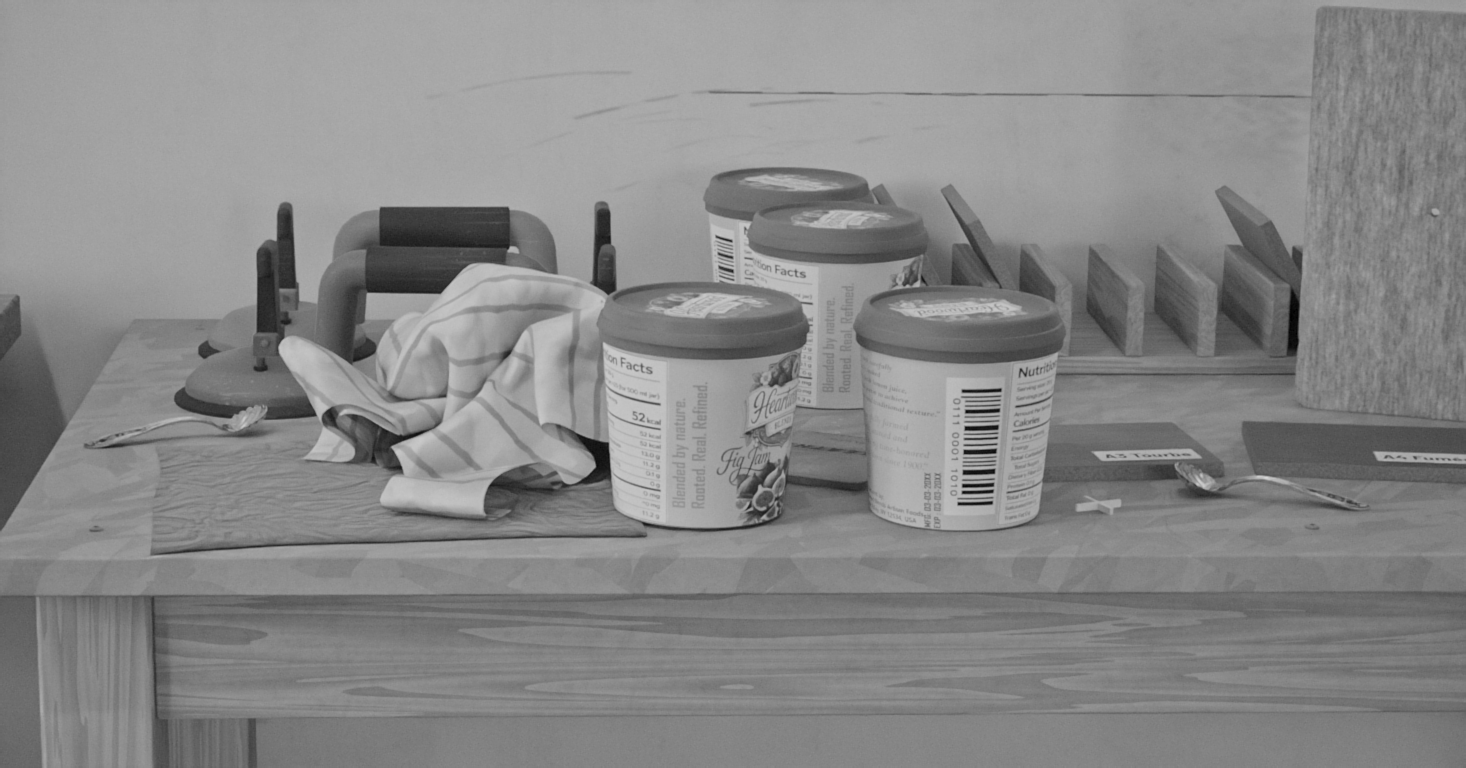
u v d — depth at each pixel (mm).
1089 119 2174
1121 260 2199
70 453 1792
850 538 1641
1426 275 1907
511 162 2156
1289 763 2295
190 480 1728
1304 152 2189
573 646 1650
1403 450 1810
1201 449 1805
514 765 2259
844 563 1612
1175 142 2181
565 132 2153
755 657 1657
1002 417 1641
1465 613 1676
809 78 2155
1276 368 2041
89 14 2114
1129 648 1669
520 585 1604
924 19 2150
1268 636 1672
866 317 1660
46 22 2114
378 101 2140
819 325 1910
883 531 1655
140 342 2087
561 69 2143
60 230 2148
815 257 1895
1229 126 2181
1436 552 1632
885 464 1666
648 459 1644
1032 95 2167
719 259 2068
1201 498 1732
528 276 1748
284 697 1646
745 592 1612
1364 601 1671
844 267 1897
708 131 2159
